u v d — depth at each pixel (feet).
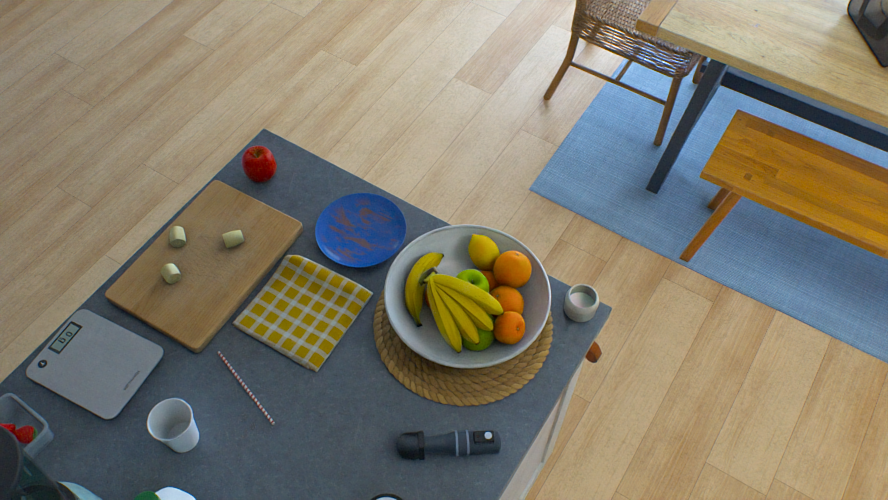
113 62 10.955
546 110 10.434
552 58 10.984
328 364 5.037
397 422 4.819
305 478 4.628
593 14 9.216
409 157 9.985
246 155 5.727
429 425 4.808
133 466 4.670
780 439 7.916
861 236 7.459
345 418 4.834
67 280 8.975
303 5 11.619
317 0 11.681
